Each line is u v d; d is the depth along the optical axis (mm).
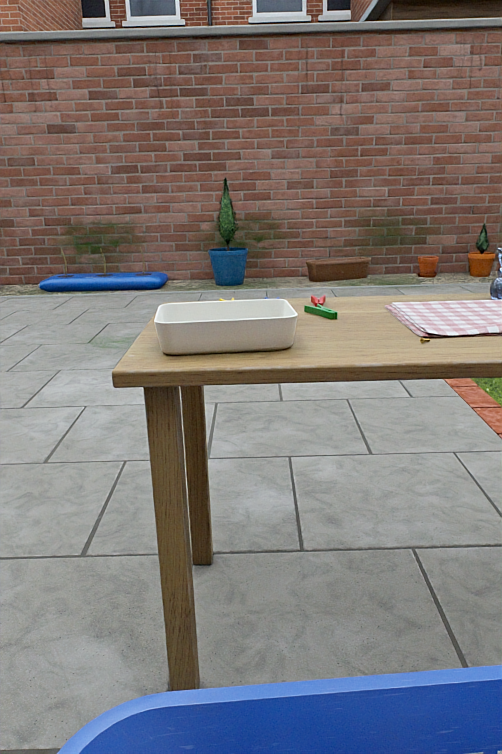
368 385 2261
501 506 1404
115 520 1391
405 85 4487
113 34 4347
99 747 531
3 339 3124
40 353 2836
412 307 973
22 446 1808
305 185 4704
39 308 3926
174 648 864
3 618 1082
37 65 4436
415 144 4617
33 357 2772
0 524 1388
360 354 743
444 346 768
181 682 883
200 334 747
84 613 1088
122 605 1106
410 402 2075
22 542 1315
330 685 575
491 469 1583
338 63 4439
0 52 4406
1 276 4913
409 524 1340
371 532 1314
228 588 1146
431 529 1318
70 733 849
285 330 756
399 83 4483
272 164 4656
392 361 710
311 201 4740
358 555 1234
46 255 4863
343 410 2021
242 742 568
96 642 1018
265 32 4350
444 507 1405
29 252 4853
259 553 1252
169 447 767
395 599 1101
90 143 4604
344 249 4858
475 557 1217
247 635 1024
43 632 1044
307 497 1468
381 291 4175
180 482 783
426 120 4563
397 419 1932
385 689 570
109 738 538
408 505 1418
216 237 4825
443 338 806
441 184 4706
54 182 4688
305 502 1445
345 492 1486
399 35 4388
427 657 966
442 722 580
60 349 2896
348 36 4388
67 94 4496
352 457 1674
